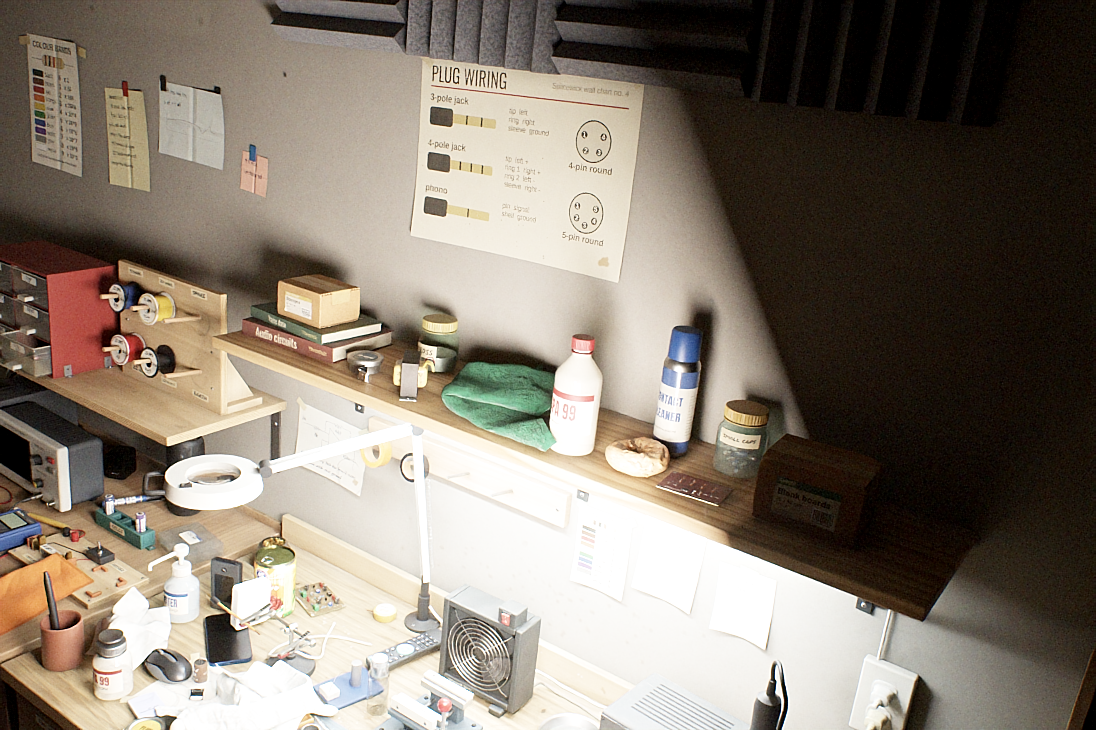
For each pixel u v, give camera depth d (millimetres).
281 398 2041
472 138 1616
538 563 1728
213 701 1587
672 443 1404
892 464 1326
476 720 1606
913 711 1382
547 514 1668
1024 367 1206
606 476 1332
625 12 1391
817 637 1445
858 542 1218
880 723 1369
